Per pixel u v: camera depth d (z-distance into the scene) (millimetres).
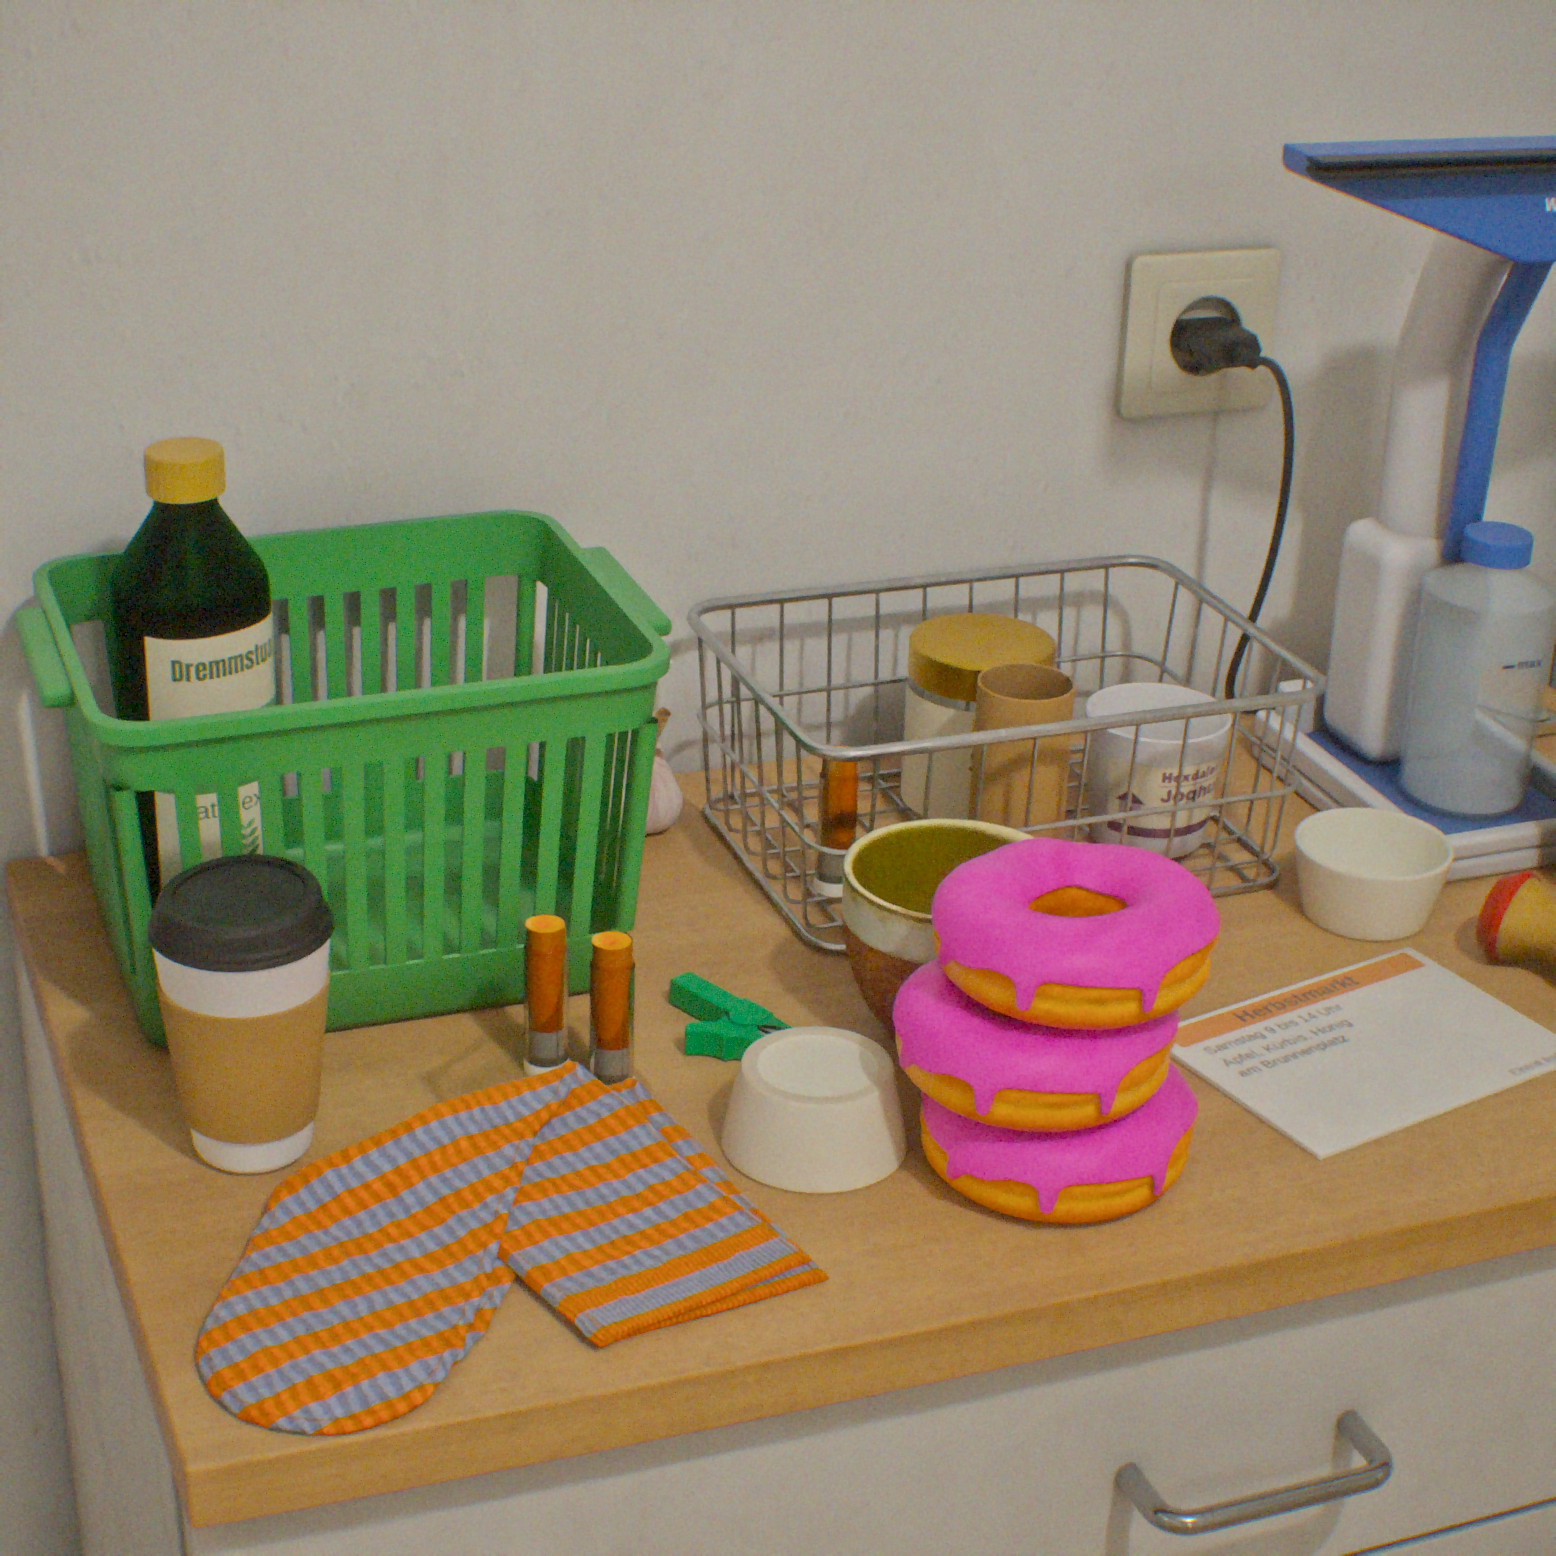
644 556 1303
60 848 1264
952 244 1288
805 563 1333
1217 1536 1081
